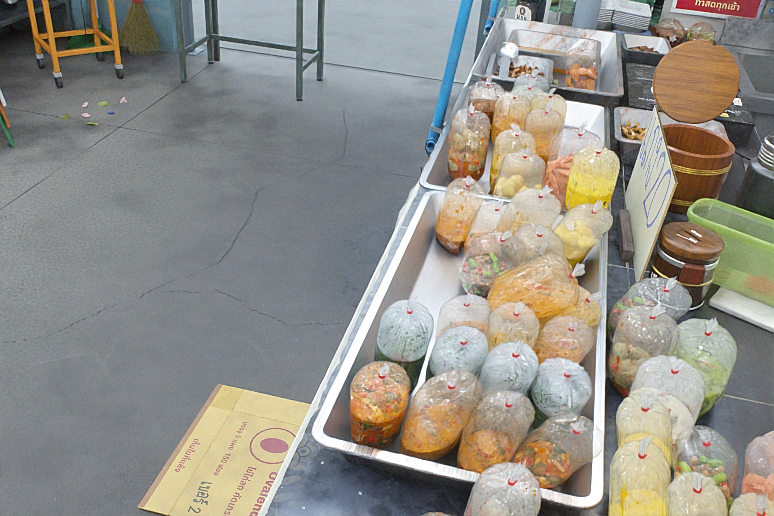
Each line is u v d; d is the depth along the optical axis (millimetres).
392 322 947
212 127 4035
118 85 4447
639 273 1294
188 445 2147
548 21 2745
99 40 4703
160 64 4800
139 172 3542
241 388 2369
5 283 2741
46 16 4125
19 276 2783
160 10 4871
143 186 3430
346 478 912
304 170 3683
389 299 1151
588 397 919
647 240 1288
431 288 1258
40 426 2178
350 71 4946
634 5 2801
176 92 4419
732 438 1017
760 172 1295
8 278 2768
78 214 3183
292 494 886
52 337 2509
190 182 3495
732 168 1770
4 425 2171
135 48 4878
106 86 4420
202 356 2483
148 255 2961
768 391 1104
